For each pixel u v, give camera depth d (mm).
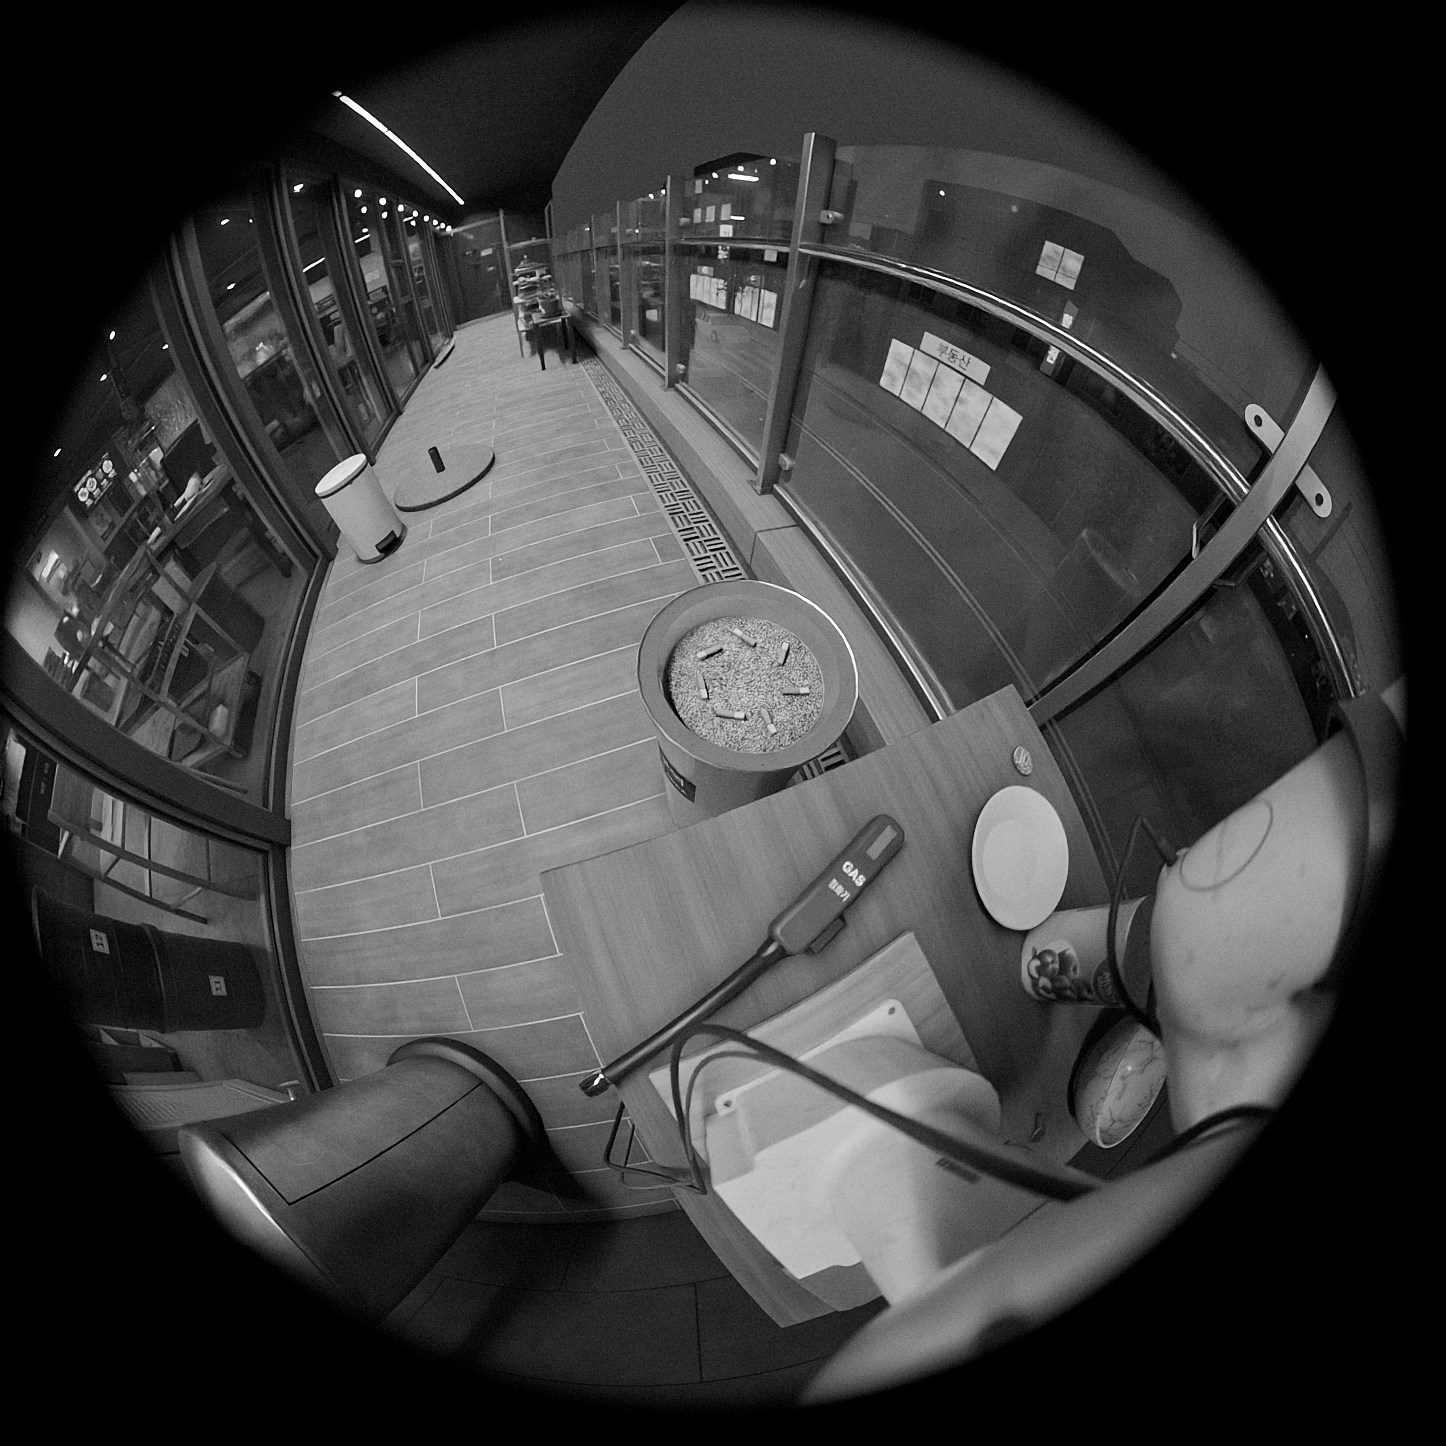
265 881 677
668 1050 186
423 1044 593
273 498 933
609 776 999
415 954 742
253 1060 390
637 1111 164
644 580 1303
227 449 621
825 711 451
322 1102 227
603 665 1146
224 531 1231
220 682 898
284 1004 516
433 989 707
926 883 236
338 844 842
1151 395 172
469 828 912
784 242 574
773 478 1262
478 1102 490
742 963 214
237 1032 418
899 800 264
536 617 1221
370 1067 550
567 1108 602
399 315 1999
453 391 2384
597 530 1420
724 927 224
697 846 247
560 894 228
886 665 974
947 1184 50
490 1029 681
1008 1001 189
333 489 1004
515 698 1087
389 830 884
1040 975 177
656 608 1249
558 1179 484
